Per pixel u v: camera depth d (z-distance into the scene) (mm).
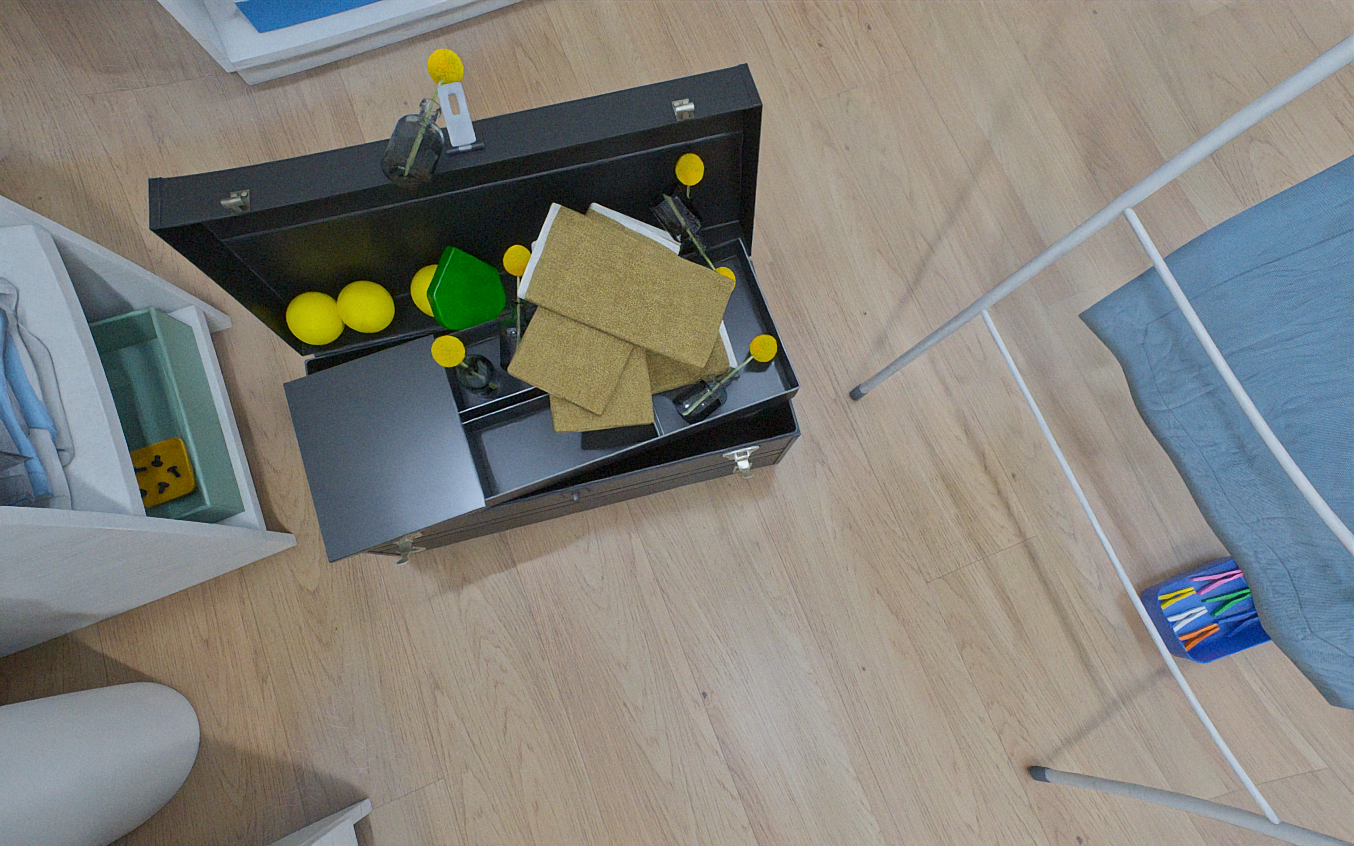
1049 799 1000
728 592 1055
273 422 1103
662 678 1029
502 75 1237
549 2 1270
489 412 873
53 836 827
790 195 1195
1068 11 1274
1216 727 1024
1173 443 791
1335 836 1003
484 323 859
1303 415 643
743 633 1043
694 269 819
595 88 1234
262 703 1017
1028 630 1048
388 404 835
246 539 943
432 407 835
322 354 901
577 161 792
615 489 951
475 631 1040
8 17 1232
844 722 1019
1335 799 1012
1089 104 1236
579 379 790
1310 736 1026
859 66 1248
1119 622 1052
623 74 1240
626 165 816
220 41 1149
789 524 1077
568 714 1017
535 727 1013
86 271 924
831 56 1252
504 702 1020
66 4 1242
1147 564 1071
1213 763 1015
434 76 695
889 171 1206
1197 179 1207
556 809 991
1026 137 1222
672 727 1015
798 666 1034
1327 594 710
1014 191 1200
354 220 793
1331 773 1018
